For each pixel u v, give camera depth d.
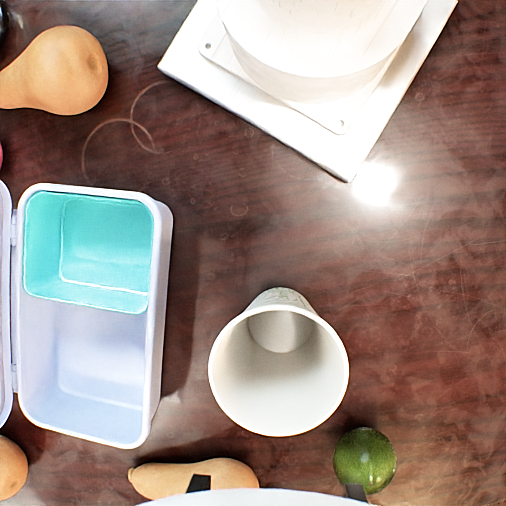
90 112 0.335
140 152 0.335
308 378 0.285
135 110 0.331
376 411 0.346
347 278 0.333
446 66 0.305
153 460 0.371
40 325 0.334
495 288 0.323
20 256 0.300
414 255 0.326
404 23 0.219
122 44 0.325
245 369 0.293
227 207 0.335
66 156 0.341
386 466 0.297
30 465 0.387
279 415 0.256
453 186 0.317
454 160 0.314
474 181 0.314
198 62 0.305
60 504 0.390
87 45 0.281
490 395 0.335
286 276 0.338
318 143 0.305
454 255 0.323
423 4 0.217
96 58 0.291
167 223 0.313
